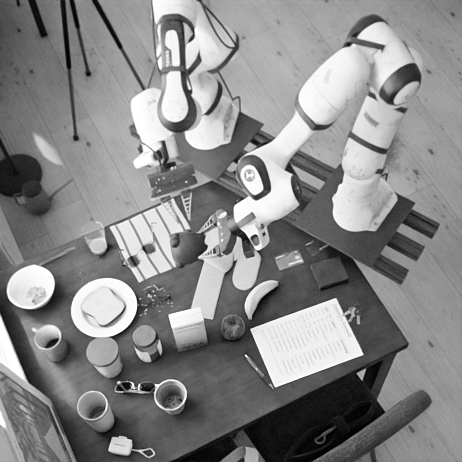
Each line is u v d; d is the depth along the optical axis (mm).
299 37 3552
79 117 3394
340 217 2136
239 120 2331
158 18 1629
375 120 1723
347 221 2126
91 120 3384
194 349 2064
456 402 2770
